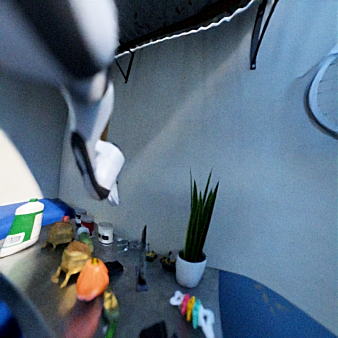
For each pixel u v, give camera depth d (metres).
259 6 0.676
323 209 0.517
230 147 0.709
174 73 0.880
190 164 0.796
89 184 0.372
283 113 0.589
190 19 0.734
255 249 0.598
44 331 0.363
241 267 0.617
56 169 1.402
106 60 0.132
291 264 0.540
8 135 1.066
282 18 0.634
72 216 1.268
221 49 0.749
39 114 1.203
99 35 0.106
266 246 0.578
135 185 0.934
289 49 0.607
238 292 0.611
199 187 0.765
